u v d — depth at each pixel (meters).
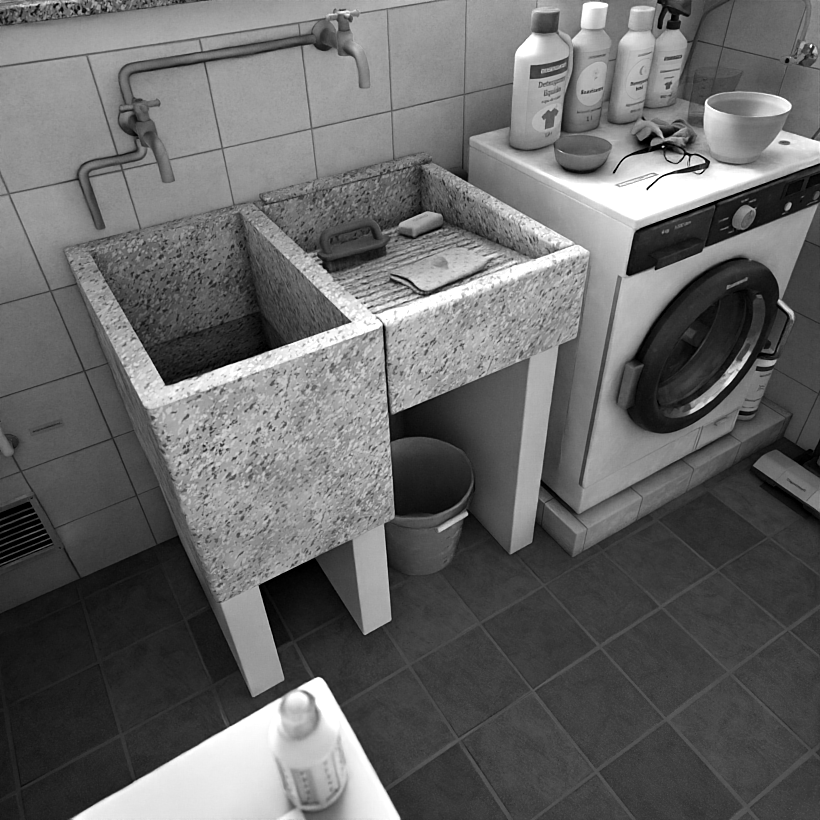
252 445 1.125
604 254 1.400
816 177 1.529
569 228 1.461
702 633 1.698
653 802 1.416
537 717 1.550
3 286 1.366
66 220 1.361
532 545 1.911
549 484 1.903
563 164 1.454
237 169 1.483
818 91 1.757
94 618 1.772
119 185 1.377
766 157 1.497
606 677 1.617
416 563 1.795
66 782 1.476
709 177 1.427
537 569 1.850
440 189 1.612
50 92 1.235
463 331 1.244
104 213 1.390
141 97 1.314
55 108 1.252
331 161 1.589
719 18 1.907
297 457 1.195
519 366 1.502
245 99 1.415
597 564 1.857
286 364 1.072
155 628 1.745
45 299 1.421
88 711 1.589
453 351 1.259
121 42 1.250
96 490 1.738
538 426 1.615
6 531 1.663
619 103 1.647
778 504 2.004
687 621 1.723
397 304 1.283
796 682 1.600
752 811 1.402
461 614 1.752
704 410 1.776
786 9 1.754
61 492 1.688
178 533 1.890
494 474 1.788
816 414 2.085
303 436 1.175
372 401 1.218
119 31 1.240
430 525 1.675
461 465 1.819
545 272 1.274
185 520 1.153
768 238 1.577
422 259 1.414
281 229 1.554
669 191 1.382
